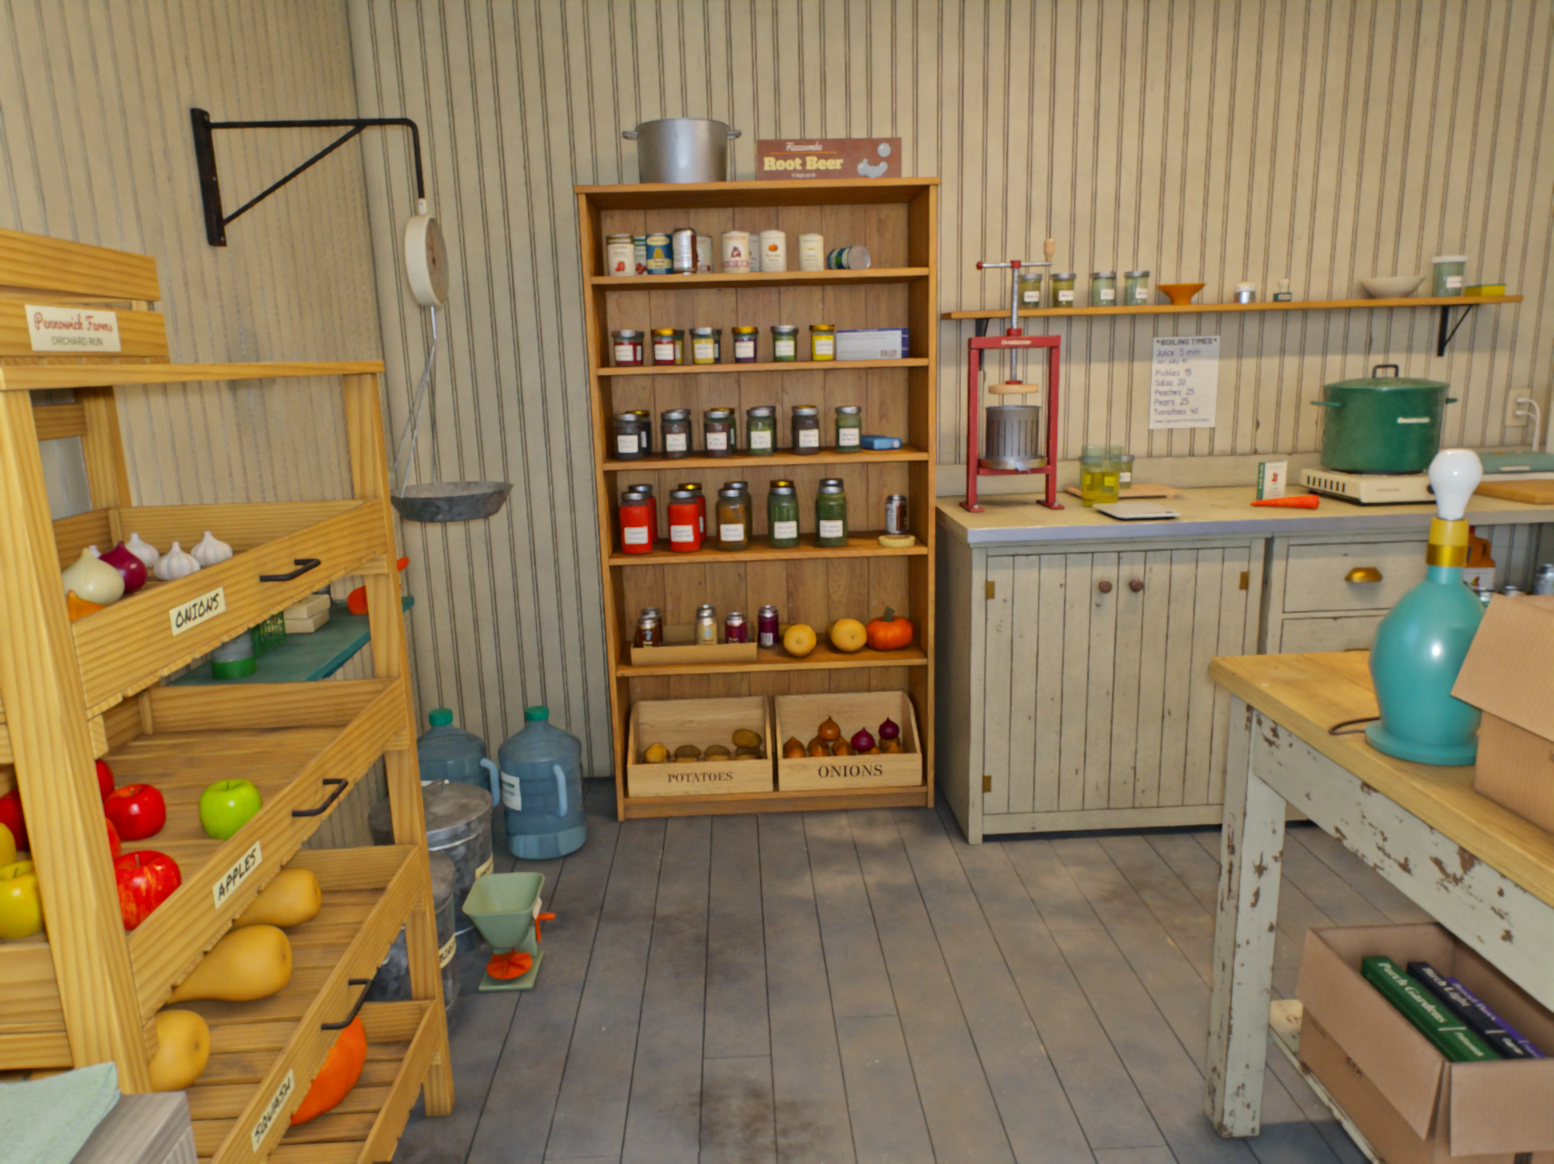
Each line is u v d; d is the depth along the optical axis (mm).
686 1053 2069
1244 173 3129
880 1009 2189
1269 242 3175
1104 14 3020
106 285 1076
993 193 3113
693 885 2726
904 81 3038
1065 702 2825
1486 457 3076
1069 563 2743
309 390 2583
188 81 2048
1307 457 3301
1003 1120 1864
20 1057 963
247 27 2314
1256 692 1582
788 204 3050
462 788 2527
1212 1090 1831
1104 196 3127
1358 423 2874
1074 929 2467
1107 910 2546
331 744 1432
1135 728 2849
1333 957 1561
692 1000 2239
